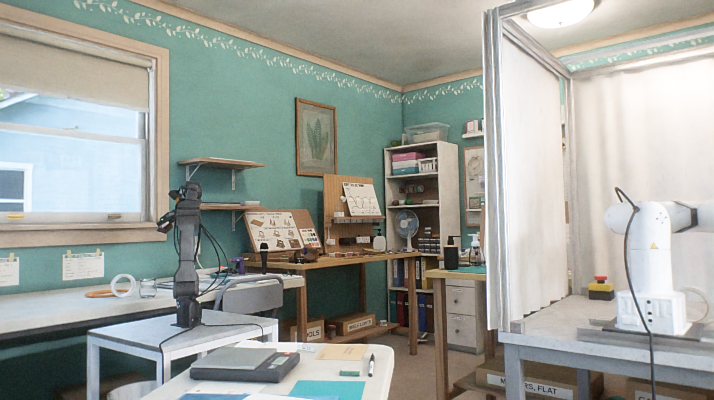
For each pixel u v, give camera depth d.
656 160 1.672
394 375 3.271
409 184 4.776
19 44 2.373
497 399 2.797
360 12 3.117
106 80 2.680
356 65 4.169
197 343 1.471
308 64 3.873
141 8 2.831
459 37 3.578
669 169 1.639
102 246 2.601
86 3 2.597
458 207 4.402
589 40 3.692
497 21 1.247
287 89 3.686
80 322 1.846
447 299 3.884
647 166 1.694
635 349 1.037
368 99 4.453
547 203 1.669
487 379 2.371
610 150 1.758
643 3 3.070
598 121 1.792
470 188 4.345
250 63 3.426
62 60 2.516
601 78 1.782
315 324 3.276
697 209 1.166
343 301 4.060
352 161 4.236
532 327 1.260
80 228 2.483
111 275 2.630
